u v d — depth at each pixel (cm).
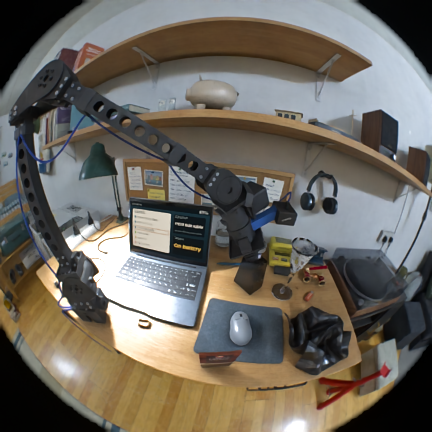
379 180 49.0
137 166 65.6
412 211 46.8
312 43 20.8
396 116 31.1
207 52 38.9
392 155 27.9
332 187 56.6
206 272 49.0
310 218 64.1
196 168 28.2
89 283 22.1
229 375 19.7
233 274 50.7
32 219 86.6
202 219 48.6
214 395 40.7
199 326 31.8
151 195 70.5
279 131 41.6
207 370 20.7
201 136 57.7
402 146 36.5
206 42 31.7
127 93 52.0
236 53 38.6
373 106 35.3
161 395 34.8
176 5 24.5
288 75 41.4
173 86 49.7
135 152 64.1
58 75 5.9
